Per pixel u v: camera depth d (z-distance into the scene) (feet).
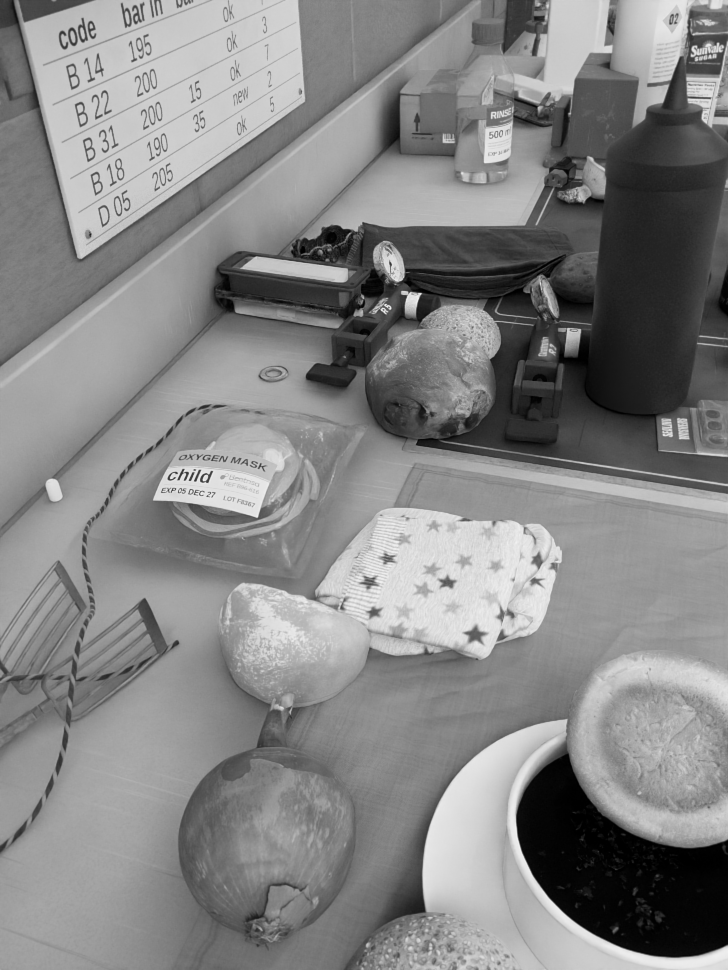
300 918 1.103
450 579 1.634
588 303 2.738
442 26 4.785
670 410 2.232
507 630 1.620
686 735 1.107
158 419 2.296
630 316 2.077
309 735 1.483
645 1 3.454
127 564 1.848
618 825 1.125
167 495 1.834
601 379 2.217
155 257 2.398
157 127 2.417
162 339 2.465
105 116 2.193
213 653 1.641
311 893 1.112
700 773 1.093
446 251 2.993
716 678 1.115
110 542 1.907
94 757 1.468
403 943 1.049
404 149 3.990
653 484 1.997
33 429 1.997
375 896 1.260
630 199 1.947
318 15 3.367
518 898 1.116
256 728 1.502
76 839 1.352
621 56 3.610
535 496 1.977
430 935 1.047
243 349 2.585
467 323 2.414
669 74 3.615
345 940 1.213
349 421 2.256
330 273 2.631
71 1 2.013
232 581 1.795
